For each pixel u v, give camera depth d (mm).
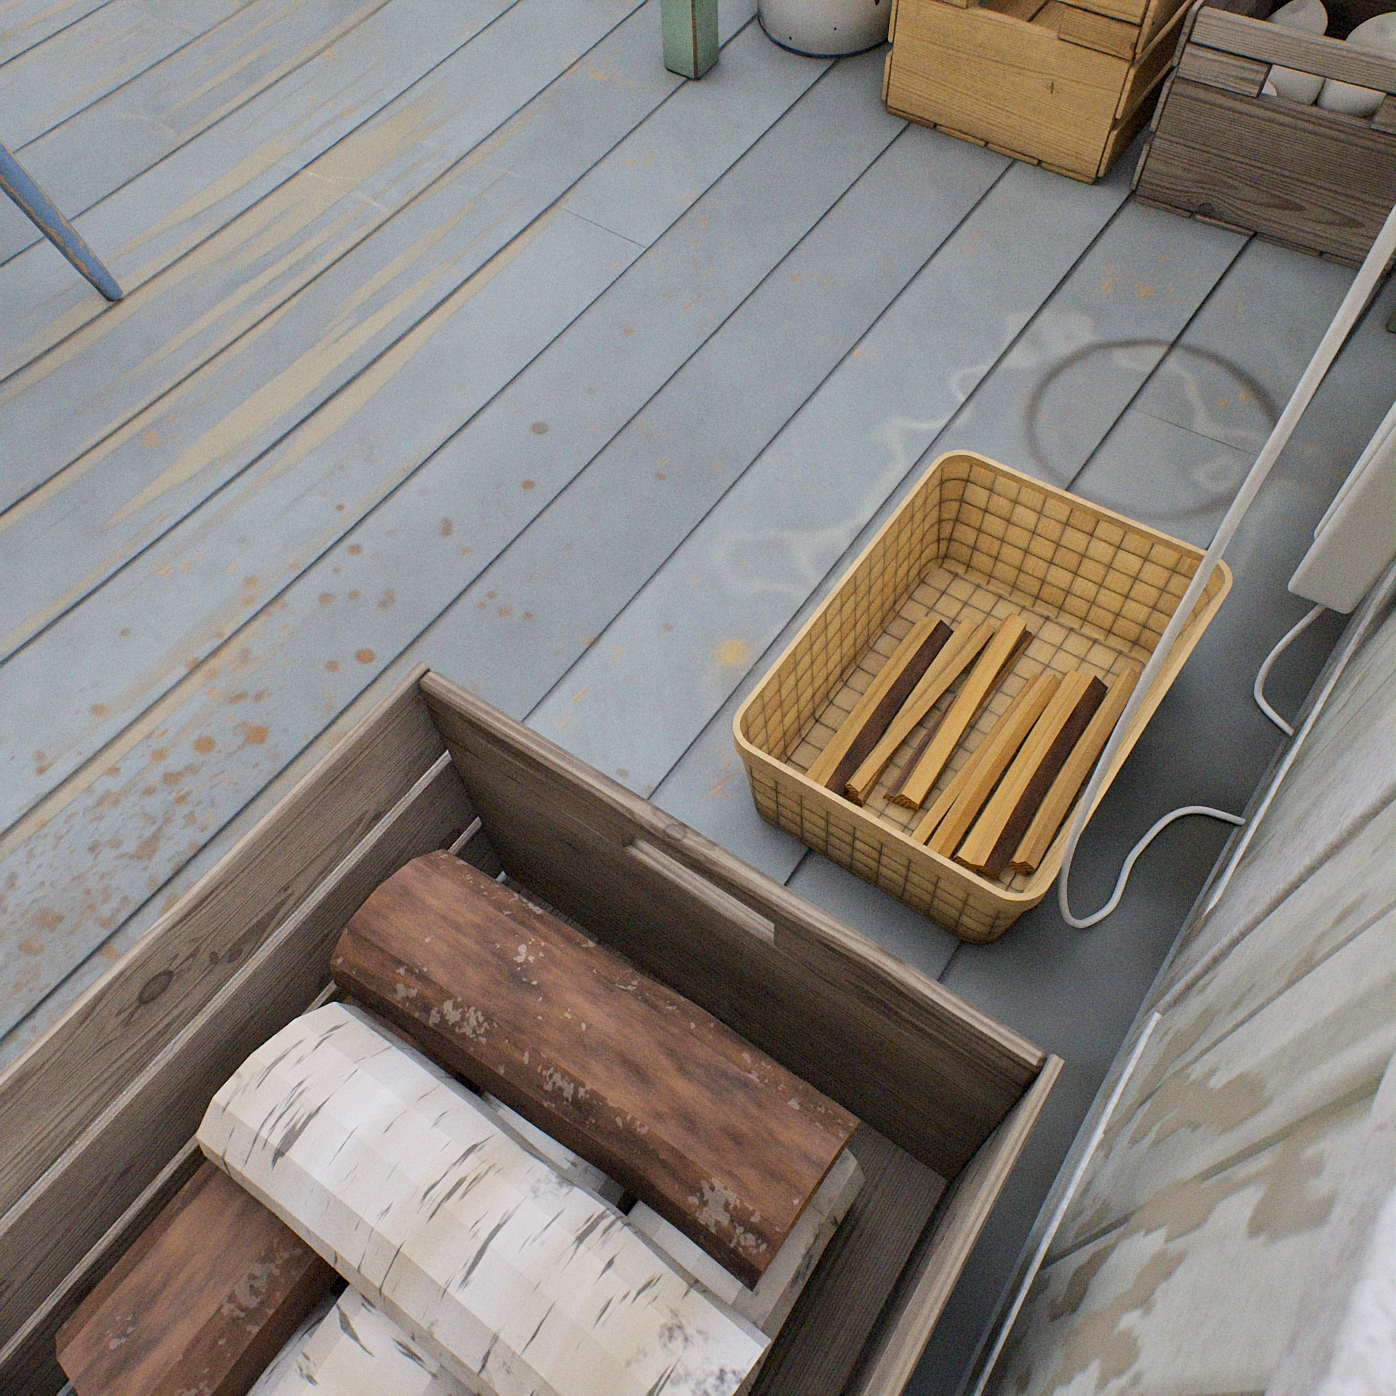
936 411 1246
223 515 1198
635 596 1132
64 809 1030
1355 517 871
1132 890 961
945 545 1112
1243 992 617
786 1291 650
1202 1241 448
